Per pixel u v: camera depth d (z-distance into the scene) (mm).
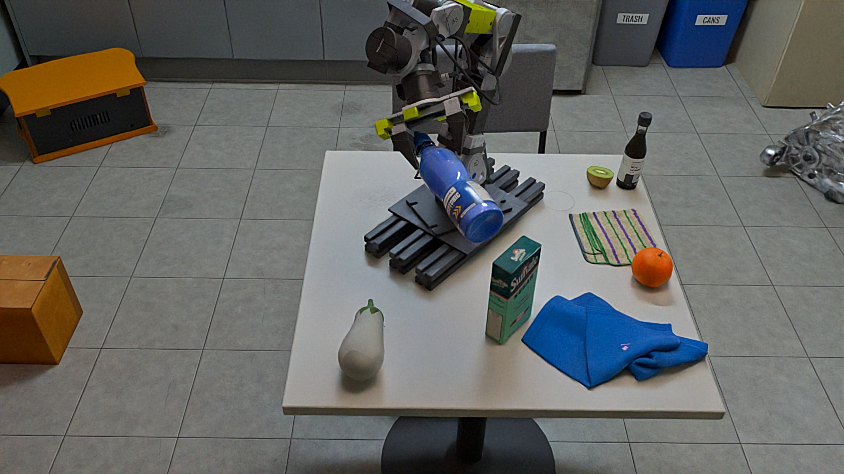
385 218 1546
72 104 2850
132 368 2166
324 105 3270
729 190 2856
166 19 3144
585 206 1587
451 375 1242
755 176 2927
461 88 1342
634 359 1233
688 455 1979
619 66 3582
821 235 2665
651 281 1374
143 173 2875
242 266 2495
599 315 1313
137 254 2531
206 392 2106
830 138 2722
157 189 2801
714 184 2883
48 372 2149
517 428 2018
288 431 2014
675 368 1261
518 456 1949
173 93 3325
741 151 3056
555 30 3131
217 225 2651
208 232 2622
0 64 3158
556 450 1984
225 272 2472
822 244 2629
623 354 1240
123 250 2545
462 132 1113
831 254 2590
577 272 1434
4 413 2042
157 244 2570
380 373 1243
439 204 1490
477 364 1261
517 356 1275
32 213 2684
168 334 2265
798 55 3140
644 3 3351
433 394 1212
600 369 1232
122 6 3106
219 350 2222
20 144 3008
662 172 2937
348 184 1631
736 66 3602
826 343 2282
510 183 1599
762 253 2588
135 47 3230
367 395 1209
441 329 1318
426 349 1283
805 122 3232
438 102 1141
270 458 1951
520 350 1285
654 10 3374
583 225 1532
